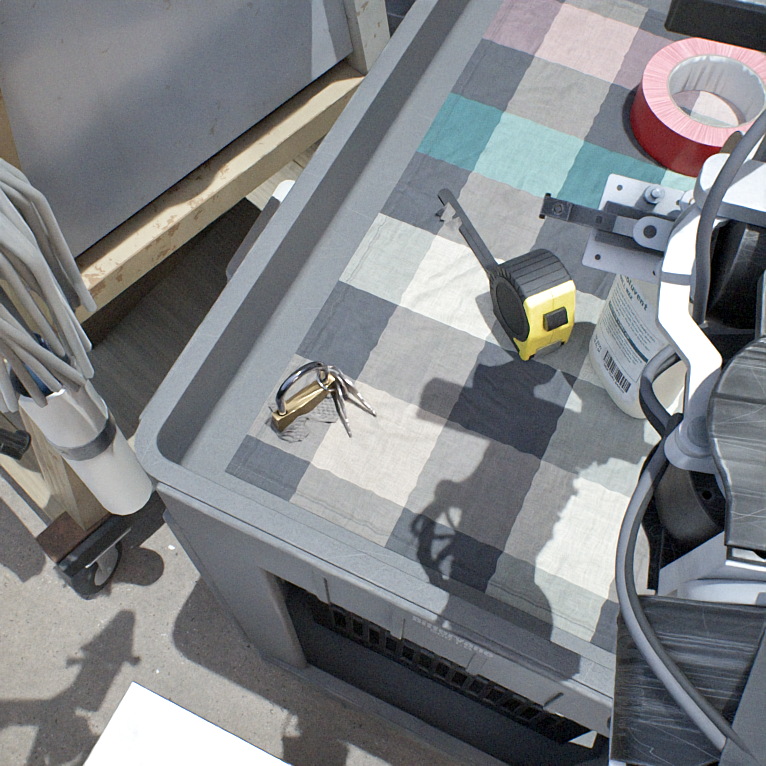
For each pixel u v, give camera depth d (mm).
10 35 655
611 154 737
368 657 1129
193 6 771
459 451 618
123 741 835
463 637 504
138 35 746
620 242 431
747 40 299
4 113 674
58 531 1225
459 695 1108
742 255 289
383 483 607
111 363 1345
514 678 555
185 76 819
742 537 236
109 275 897
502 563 582
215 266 1424
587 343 656
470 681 1011
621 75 777
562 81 774
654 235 410
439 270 685
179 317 1381
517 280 603
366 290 678
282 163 1000
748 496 240
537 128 750
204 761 827
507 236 699
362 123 679
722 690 239
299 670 1059
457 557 584
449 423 627
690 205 405
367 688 1112
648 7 817
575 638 562
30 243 562
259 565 622
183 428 593
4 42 655
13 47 663
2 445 434
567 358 650
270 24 861
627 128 750
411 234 701
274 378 645
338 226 706
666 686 239
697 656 243
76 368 746
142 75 779
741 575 250
